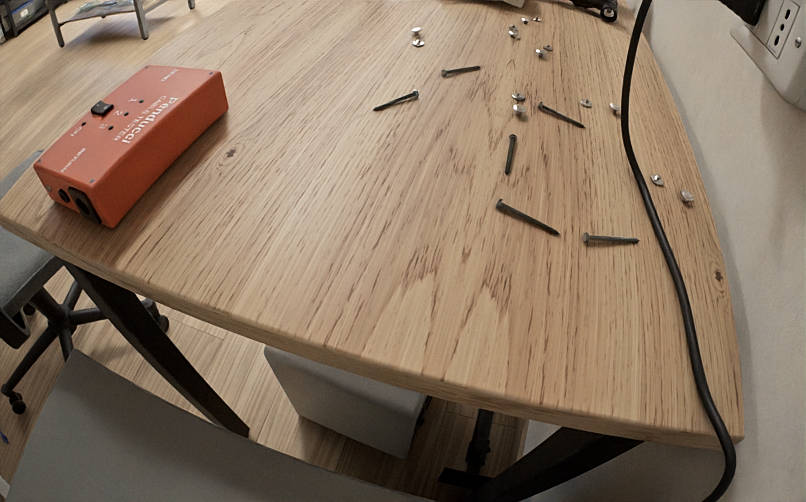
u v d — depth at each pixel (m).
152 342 0.497
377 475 0.859
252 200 0.279
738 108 0.307
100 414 0.270
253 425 0.903
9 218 0.259
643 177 0.309
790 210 0.221
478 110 0.357
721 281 0.260
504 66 0.414
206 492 0.249
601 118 0.370
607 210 0.293
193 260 0.246
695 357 0.217
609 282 0.254
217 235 0.259
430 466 0.878
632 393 0.209
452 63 0.409
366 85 0.372
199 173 0.293
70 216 0.263
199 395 0.644
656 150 0.348
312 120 0.336
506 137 0.335
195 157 0.304
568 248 0.269
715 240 0.285
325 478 0.266
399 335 0.226
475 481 0.790
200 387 0.644
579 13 0.567
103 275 0.253
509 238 0.271
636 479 0.349
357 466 0.869
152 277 0.236
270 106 0.348
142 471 0.250
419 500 0.261
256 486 0.257
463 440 0.918
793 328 0.197
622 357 0.223
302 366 0.656
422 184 0.295
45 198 0.274
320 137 0.322
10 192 0.278
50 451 0.240
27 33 2.795
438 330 0.229
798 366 0.183
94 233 0.254
